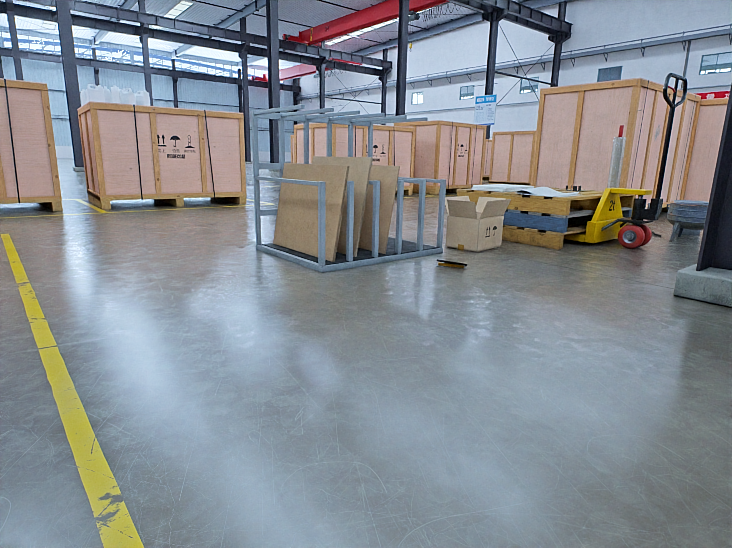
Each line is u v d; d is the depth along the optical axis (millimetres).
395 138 7783
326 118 3293
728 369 1454
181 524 800
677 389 1318
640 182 5232
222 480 911
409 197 7740
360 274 2547
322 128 7247
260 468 948
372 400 1223
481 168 9295
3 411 1136
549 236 3421
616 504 869
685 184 6106
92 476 914
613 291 2314
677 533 803
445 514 835
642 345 1633
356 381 1326
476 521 821
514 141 10694
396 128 7727
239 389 1266
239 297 2088
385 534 788
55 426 1078
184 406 1175
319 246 2552
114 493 869
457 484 913
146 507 837
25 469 930
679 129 5636
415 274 2572
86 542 759
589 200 3740
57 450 992
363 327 1750
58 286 2200
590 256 3169
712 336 1733
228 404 1189
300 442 1037
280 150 3119
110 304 1955
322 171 2768
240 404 1190
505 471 954
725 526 821
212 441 1034
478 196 3882
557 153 5472
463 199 3519
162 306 1943
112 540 764
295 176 2996
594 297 2204
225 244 3324
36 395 1213
